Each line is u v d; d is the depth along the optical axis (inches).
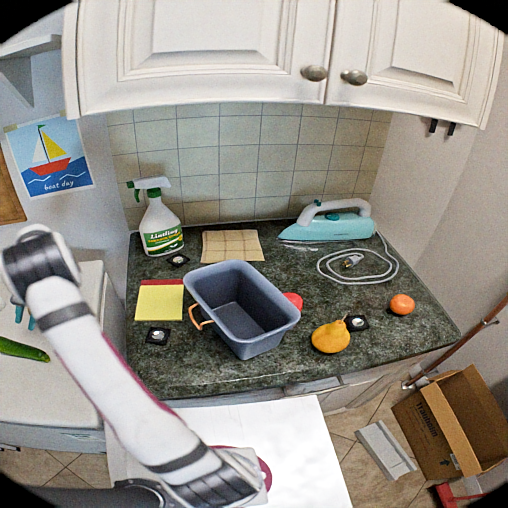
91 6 8.60
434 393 39.16
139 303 28.08
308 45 13.53
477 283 41.22
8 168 26.26
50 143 25.87
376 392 41.49
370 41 13.38
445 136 34.84
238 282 27.17
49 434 23.88
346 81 15.82
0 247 33.71
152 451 7.95
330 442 20.37
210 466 8.78
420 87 16.52
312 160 34.65
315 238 36.66
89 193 31.98
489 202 36.57
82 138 26.73
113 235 37.32
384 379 35.57
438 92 16.85
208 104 27.05
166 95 14.72
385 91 16.54
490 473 29.85
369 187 39.31
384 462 39.99
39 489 3.89
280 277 32.24
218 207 37.27
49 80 20.40
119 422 8.30
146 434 8.18
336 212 37.74
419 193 42.24
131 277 31.31
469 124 19.10
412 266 56.40
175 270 32.30
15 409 19.24
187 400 26.59
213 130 29.48
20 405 19.75
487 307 39.29
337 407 43.60
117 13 9.48
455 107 17.93
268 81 15.16
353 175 37.35
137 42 11.72
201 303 22.26
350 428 48.90
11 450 35.45
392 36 13.22
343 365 24.38
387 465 39.38
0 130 22.50
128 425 8.29
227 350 25.05
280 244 36.54
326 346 23.71
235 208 37.91
